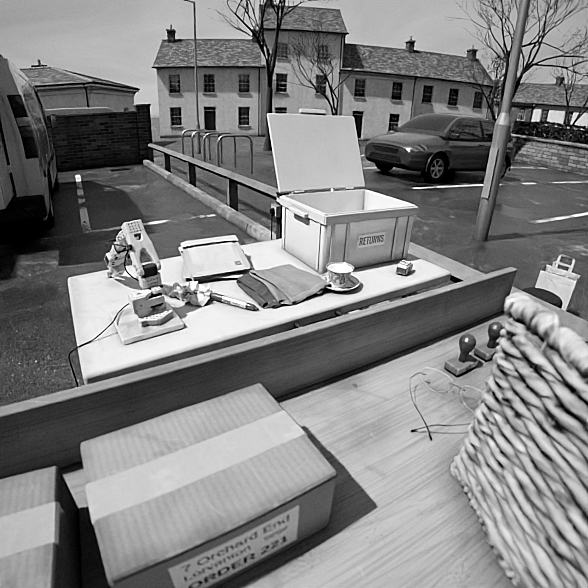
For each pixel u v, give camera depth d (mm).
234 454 368
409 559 362
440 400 591
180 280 1202
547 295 2046
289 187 1419
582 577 254
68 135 8039
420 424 543
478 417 401
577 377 264
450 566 354
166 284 1173
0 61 2789
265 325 980
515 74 3388
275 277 1160
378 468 472
